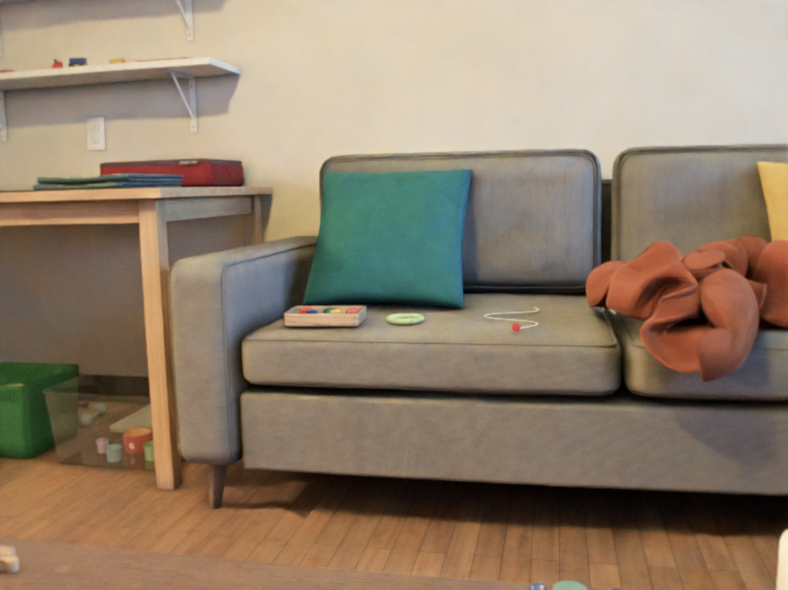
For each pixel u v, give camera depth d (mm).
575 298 2106
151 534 1699
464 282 2197
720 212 2017
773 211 1866
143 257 1887
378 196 2057
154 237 1874
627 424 1565
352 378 1656
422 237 1977
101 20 2617
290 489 1949
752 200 1989
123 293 2734
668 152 2051
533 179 2100
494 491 1908
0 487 1982
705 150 2033
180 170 2316
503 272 2153
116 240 2713
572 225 2101
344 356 1653
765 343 1499
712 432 1532
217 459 1746
